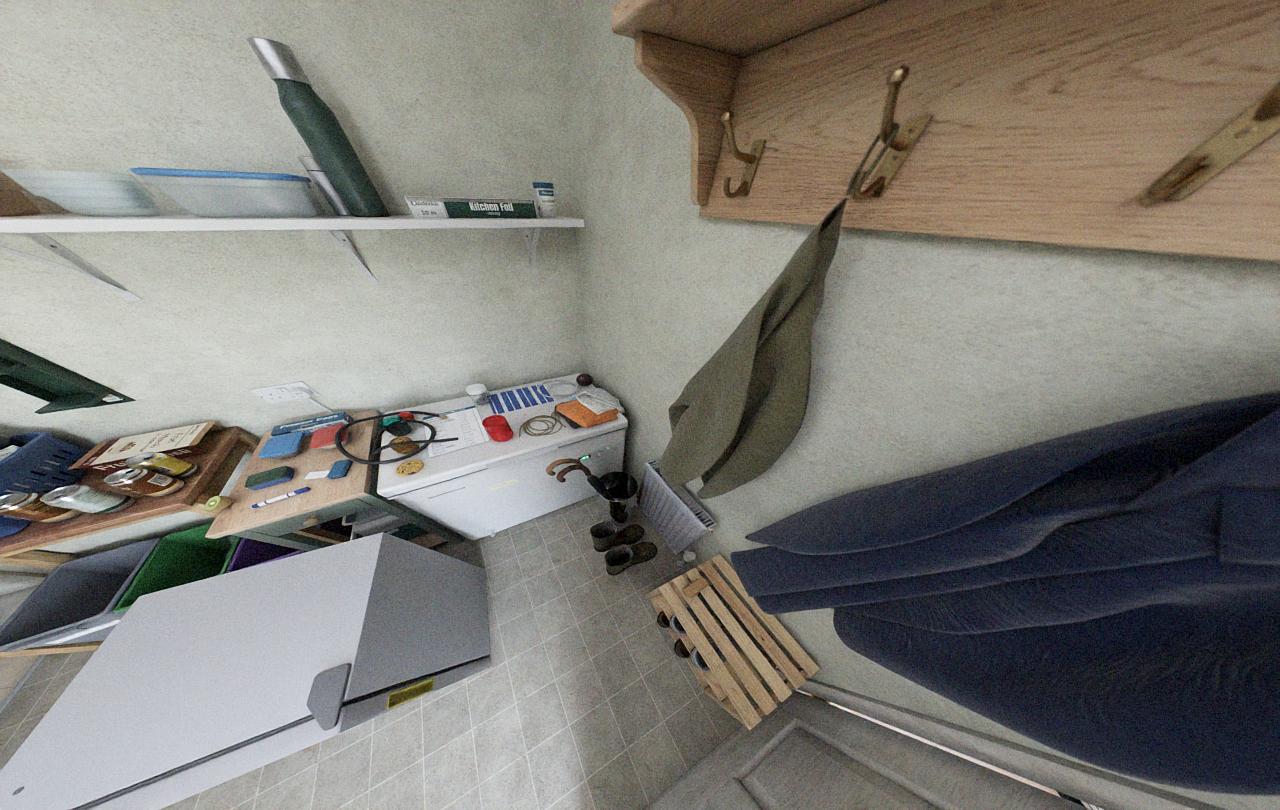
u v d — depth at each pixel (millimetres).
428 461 967
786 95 340
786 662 795
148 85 518
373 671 580
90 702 496
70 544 1105
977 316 297
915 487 323
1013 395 298
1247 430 150
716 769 841
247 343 862
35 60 466
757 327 392
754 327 400
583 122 714
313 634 579
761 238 455
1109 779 355
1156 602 227
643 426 1217
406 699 637
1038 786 896
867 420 433
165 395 875
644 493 1367
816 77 312
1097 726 242
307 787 864
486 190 824
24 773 435
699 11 277
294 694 510
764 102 362
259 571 672
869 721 719
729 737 953
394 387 1172
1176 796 316
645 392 1060
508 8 613
